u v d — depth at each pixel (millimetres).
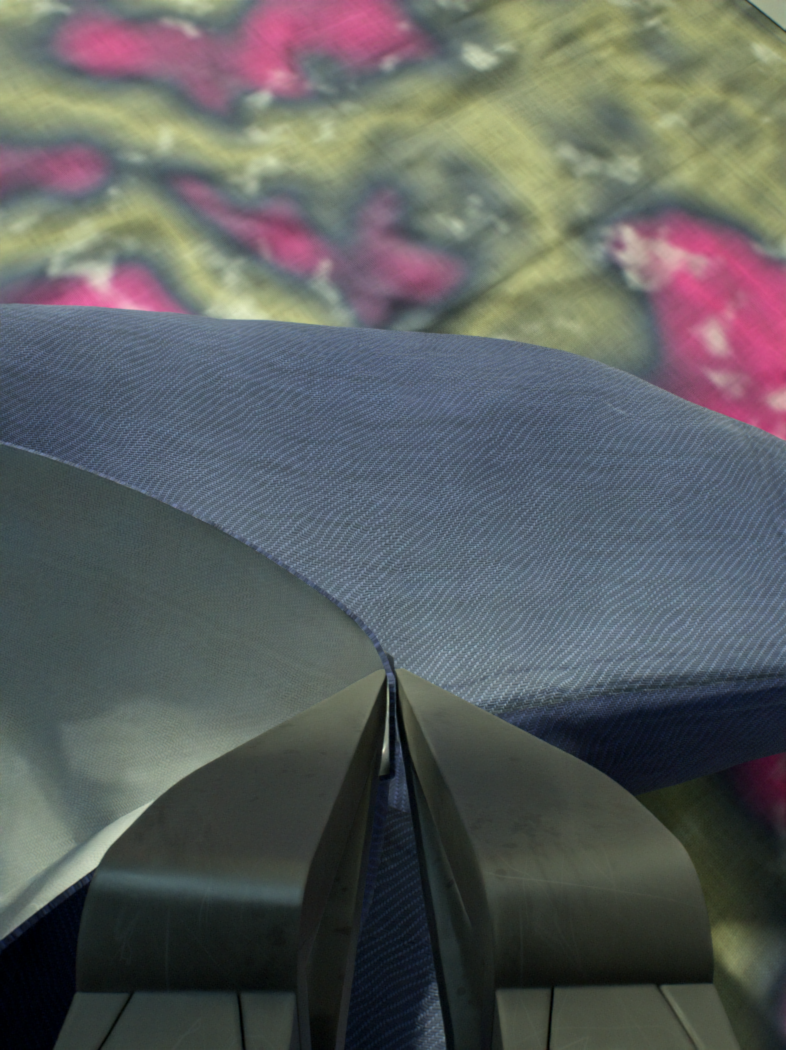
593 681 165
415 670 170
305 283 233
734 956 177
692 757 170
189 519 143
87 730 155
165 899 65
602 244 254
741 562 176
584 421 190
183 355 193
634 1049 59
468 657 170
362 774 107
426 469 184
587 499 183
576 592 175
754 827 189
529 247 249
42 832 153
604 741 166
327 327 207
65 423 190
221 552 145
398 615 174
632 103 282
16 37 257
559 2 300
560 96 279
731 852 186
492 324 236
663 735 167
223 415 188
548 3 298
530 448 186
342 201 247
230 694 156
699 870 183
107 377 191
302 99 262
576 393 194
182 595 151
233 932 64
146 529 146
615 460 187
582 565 177
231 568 146
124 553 148
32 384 191
